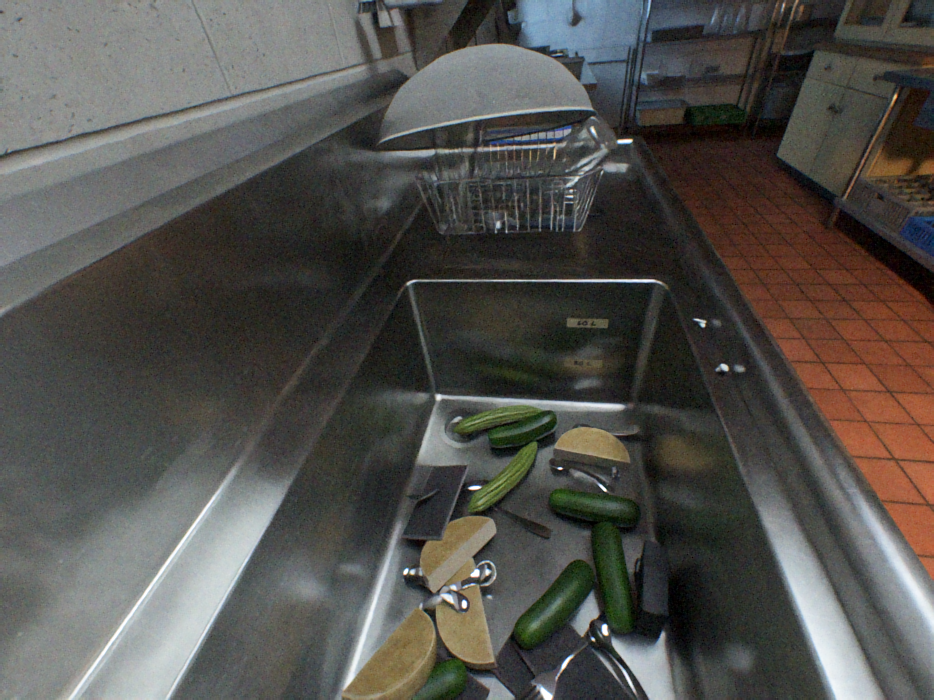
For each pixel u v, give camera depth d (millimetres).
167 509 365
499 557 634
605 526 612
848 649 275
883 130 2341
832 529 308
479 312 757
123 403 324
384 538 659
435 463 782
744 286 2166
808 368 1663
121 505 325
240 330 444
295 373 543
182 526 380
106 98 419
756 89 4402
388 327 655
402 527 684
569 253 760
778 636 314
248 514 394
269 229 485
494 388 888
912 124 2267
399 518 695
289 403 511
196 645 311
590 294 694
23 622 266
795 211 2831
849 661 270
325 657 494
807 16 3758
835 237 2494
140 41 452
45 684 279
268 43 651
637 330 728
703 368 495
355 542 563
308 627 456
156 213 379
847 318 1887
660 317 679
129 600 333
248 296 454
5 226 328
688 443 527
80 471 295
